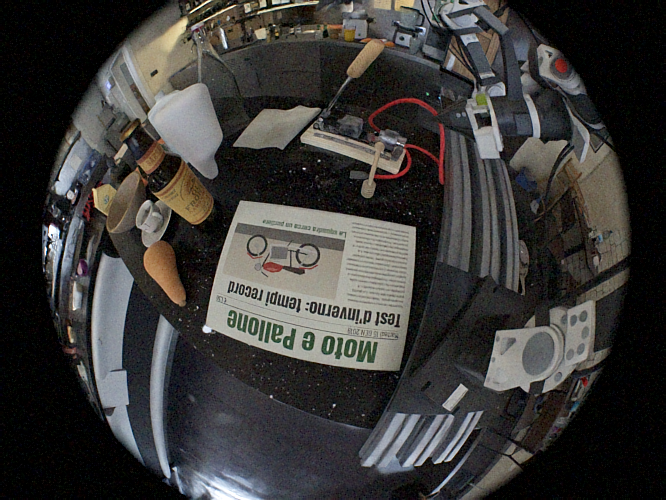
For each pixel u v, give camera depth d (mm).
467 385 158
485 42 328
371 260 267
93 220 304
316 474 626
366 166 330
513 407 685
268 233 278
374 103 1257
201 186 223
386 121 383
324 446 767
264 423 821
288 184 315
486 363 121
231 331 227
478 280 216
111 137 1327
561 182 965
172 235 282
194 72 1098
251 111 405
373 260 267
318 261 265
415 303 252
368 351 225
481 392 150
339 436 807
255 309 240
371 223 285
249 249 269
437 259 267
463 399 150
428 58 729
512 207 268
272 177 321
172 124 159
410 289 253
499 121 126
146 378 518
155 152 124
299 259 266
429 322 200
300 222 284
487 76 190
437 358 176
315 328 235
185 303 233
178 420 673
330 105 272
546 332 66
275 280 255
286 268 261
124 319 437
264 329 232
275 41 877
